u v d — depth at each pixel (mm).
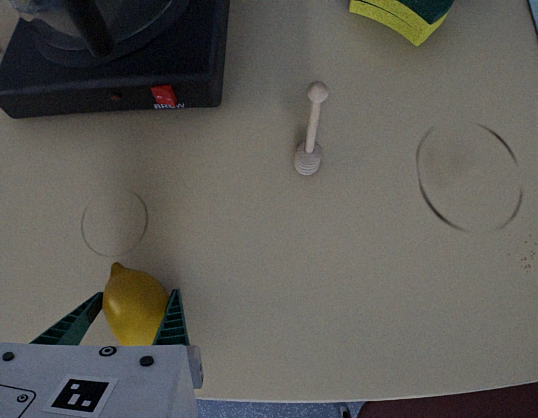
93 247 309
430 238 300
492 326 277
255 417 935
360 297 290
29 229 315
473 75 344
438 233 301
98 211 317
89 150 334
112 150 333
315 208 311
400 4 318
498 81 342
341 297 290
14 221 318
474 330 277
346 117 334
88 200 321
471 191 310
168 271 301
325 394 270
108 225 314
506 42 357
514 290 284
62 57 295
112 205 318
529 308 279
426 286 290
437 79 343
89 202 320
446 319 281
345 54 353
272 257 301
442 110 333
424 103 336
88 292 298
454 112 332
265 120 335
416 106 335
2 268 306
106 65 295
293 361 278
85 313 239
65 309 295
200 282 298
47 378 146
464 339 276
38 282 302
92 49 228
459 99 336
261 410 940
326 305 289
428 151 322
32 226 316
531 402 509
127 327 245
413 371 272
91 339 287
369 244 301
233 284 296
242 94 344
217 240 307
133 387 143
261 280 297
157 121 340
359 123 331
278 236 306
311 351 280
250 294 294
